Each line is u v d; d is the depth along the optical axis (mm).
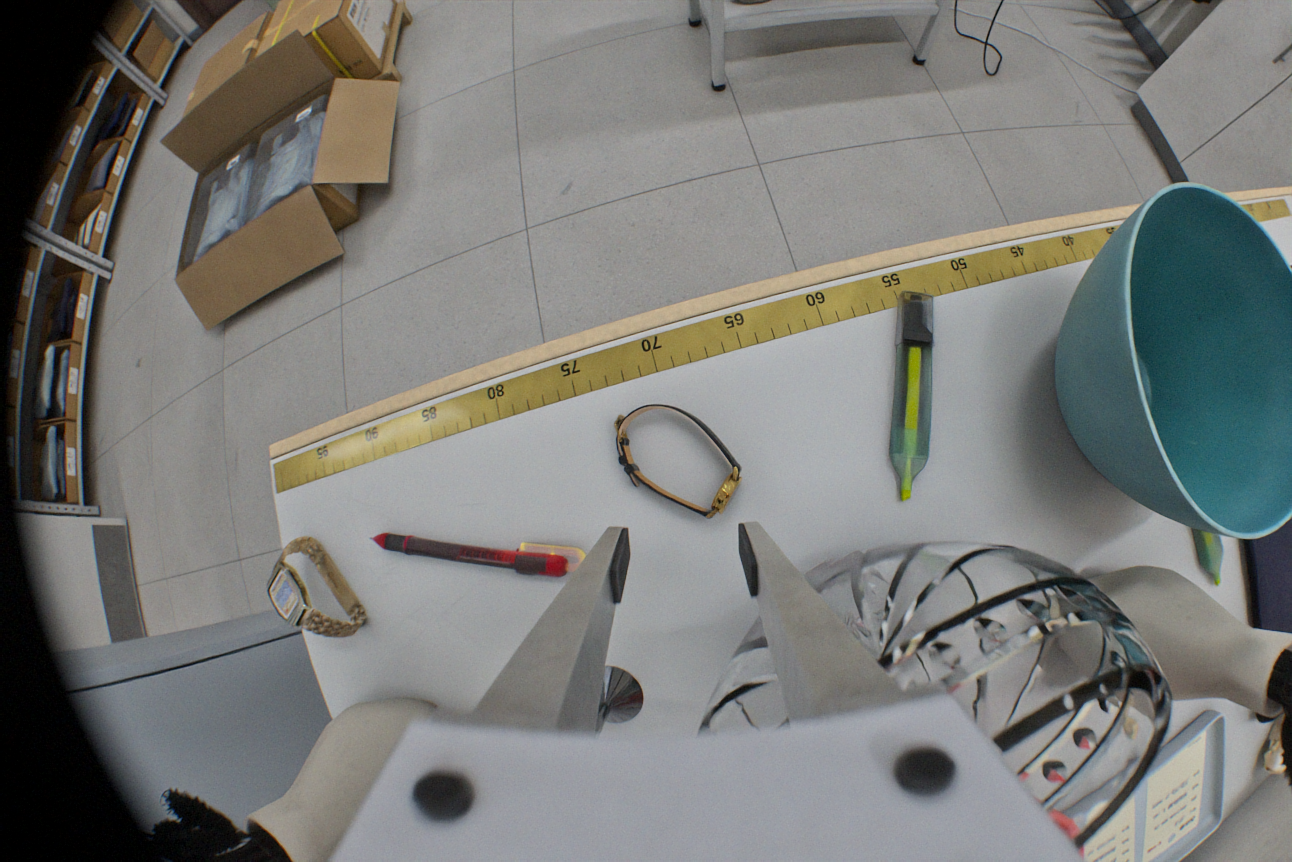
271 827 82
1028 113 1244
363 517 247
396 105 1136
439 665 235
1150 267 252
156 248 998
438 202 1083
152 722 150
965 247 301
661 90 1173
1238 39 756
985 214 1162
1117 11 1397
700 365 277
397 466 255
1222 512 196
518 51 1184
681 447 268
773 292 287
